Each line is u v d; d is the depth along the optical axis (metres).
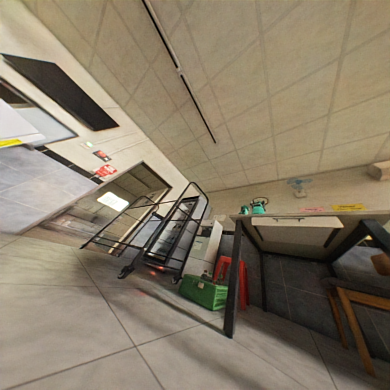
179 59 1.321
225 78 1.354
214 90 1.470
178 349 0.296
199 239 1.724
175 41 1.219
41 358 0.189
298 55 1.097
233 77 1.330
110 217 4.385
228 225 2.103
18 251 0.637
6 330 0.215
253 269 1.375
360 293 0.632
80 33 1.350
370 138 1.469
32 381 0.160
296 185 1.849
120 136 1.880
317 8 0.899
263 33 1.047
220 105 1.586
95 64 1.563
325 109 1.355
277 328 0.684
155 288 0.728
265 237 0.839
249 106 1.514
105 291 0.486
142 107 1.881
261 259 1.343
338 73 1.122
